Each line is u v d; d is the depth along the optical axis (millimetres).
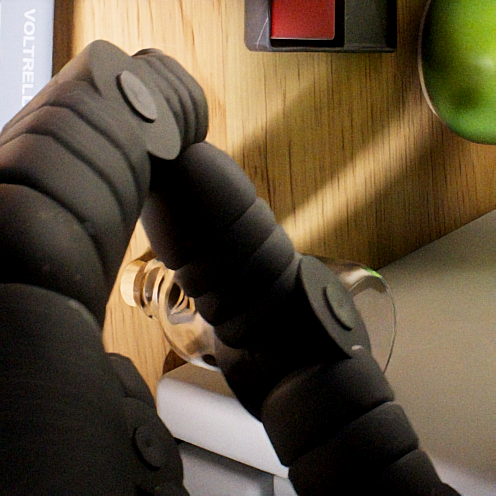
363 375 113
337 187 416
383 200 450
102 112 92
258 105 367
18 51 247
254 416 116
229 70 352
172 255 114
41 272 66
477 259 437
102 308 72
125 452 61
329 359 113
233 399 289
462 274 414
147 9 315
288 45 375
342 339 115
